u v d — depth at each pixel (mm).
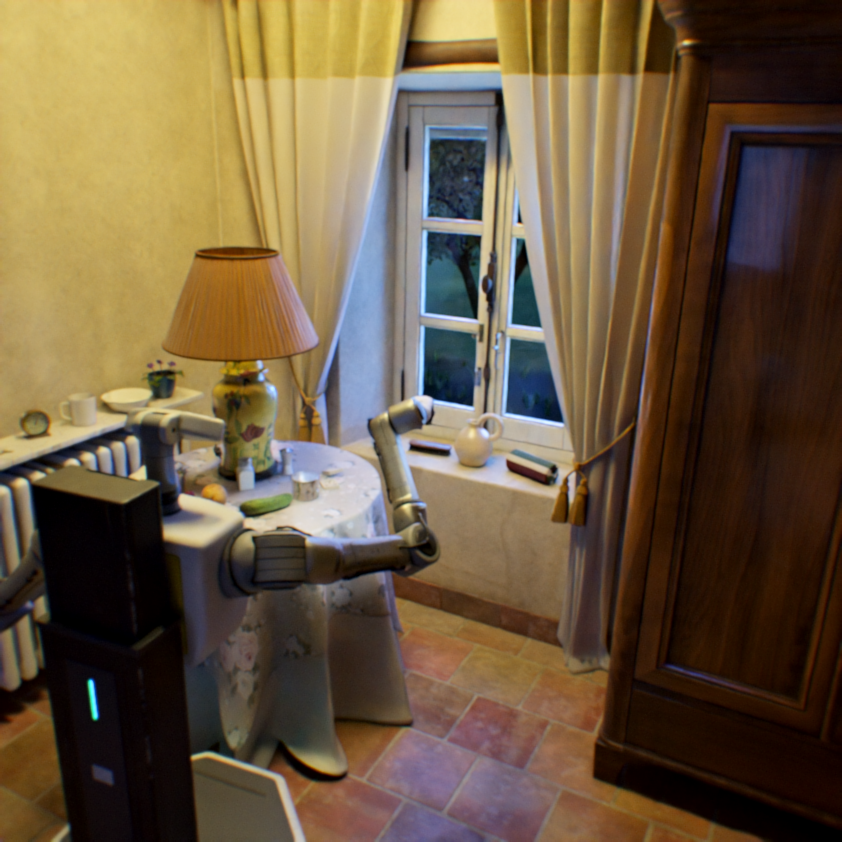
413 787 2257
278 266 2340
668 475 1962
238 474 2426
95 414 2576
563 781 2296
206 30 2893
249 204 3034
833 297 1698
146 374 2916
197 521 1501
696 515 1970
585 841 2097
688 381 1876
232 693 2169
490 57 2449
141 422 1471
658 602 2068
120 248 2713
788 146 1658
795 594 1910
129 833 1508
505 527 2902
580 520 2587
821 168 1643
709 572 1995
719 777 2124
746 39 1621
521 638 2969
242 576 1474
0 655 2397
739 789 2099
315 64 2644
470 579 3038
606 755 2268
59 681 1456
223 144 3014
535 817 2169
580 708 2602
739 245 1755
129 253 2751
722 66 1665
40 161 2391
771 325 1770
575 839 2102
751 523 1912
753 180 1707
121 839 1523
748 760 2074
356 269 3010
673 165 1770
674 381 1891
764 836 2130
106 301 2698
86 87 2489
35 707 2529
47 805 2159
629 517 2054
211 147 3015
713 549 1973
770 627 1961
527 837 2104
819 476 1811
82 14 2433
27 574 1705
